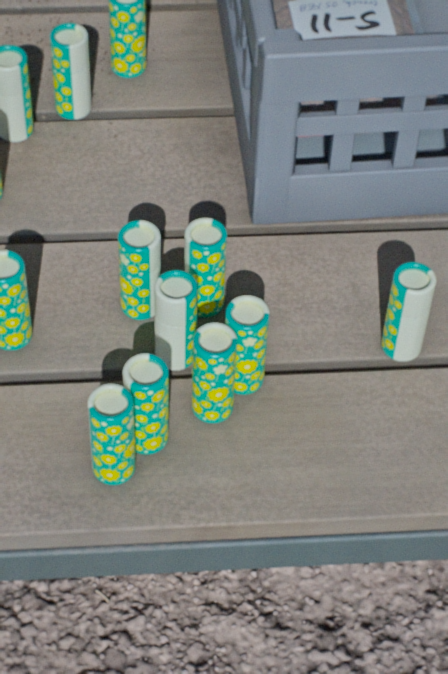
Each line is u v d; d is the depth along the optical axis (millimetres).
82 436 889
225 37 1080
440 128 942
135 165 1024
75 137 1039
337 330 942
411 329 904
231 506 863
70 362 921
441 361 937
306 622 1052
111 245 979
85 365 920
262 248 982
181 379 917
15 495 863
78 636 1040
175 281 882
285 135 928
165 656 1033
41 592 1059
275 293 959
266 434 894
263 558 883
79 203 1002
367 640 1045
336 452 887
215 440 890
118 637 1040
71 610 1052
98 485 869
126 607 1054
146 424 857
